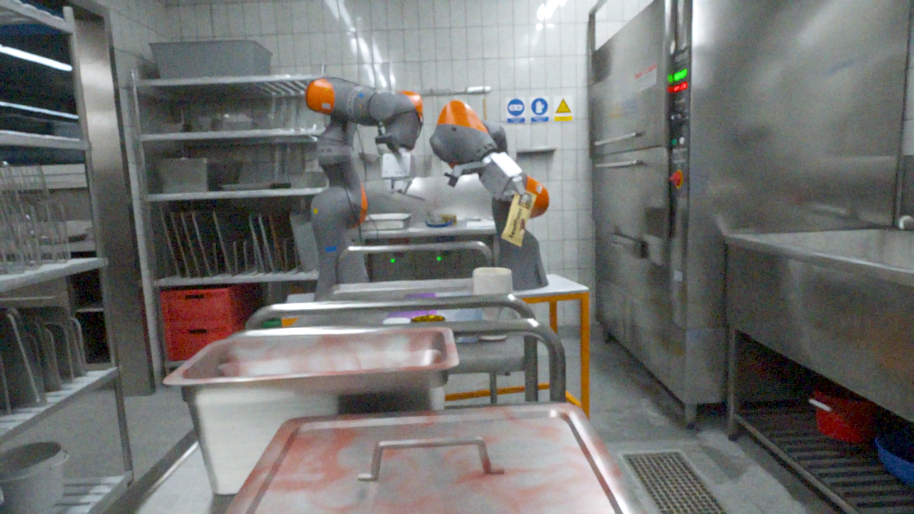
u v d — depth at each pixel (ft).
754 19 7.553
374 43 12.442
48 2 9.062
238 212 12.253
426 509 1.485
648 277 9.647
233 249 11.563
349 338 2.567
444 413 2.046
